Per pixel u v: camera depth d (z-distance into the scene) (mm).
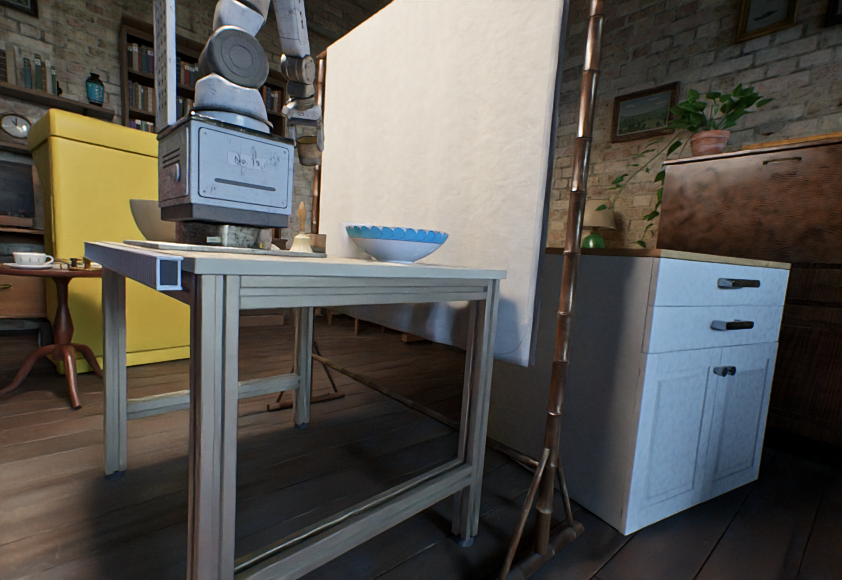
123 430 1210
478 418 984
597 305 1191
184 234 827
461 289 897
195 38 3436
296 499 1172
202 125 745
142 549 948
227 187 785
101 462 1297
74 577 866
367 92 1464
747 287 1195
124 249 675
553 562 991
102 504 1097
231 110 795
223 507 570
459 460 1012
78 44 2982
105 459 1196
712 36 2230
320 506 1149
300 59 1102
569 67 2844
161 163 880
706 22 2250
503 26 1011
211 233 822
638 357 1079
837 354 1579
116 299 1169
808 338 1636
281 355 2733
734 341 1276
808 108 1955
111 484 1186
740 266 1236
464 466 984
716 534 1148
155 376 2135
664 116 2388
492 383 1604
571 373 1270
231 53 801
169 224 1108
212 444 549
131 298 2225
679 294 1093
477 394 974
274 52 3862
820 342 1612
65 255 2000
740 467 1412
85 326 2085
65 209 1985
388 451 1501
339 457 1431
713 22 2229
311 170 4248
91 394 1839
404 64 1305
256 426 1630
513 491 1289
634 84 2527
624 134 2559
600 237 2477
